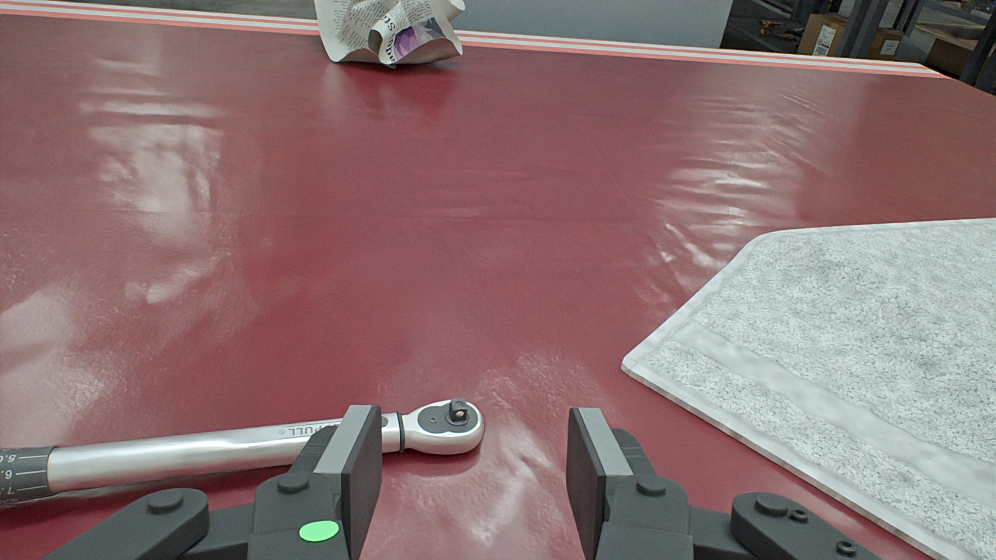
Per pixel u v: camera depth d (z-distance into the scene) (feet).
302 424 0.844
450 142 1.828
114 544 0.293
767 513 0.331
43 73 1.959
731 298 1.275
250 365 1.005
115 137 1.637
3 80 1.881
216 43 2.390
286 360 1.023
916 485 0.918
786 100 2.512
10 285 1.109
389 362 1.043
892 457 0.959
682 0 3.198
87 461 0.753
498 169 1.707
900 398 1.068
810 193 1.781
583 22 3.203
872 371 1.123
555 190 1.636
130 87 1.935
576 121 2.076
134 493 0.799
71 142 1.589
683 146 1.985
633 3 3.178
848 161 2.019
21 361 0.964
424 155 1.735
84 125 1.679
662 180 1.754
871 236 1.566
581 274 1.319
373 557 0.760
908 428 1.013
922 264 1.473
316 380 0.992
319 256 1.278
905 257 1.493
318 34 2.642
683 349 1.125
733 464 0.935
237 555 0.325
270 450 0.811
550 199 1.590
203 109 1.849
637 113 2.203
